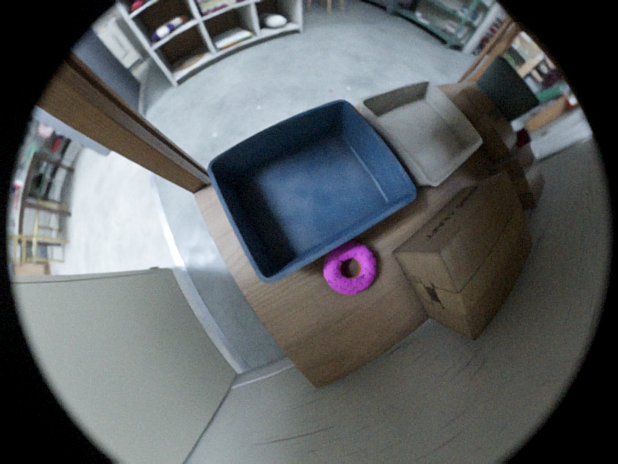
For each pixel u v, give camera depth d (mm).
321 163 374
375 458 103
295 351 340
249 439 215
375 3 952
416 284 319
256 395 409
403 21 874
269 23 639
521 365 81
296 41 762
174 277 617
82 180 681
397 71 736
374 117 321
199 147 677
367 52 753
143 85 759
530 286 169
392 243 362
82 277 201
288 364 519
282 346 341
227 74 728
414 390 204
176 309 527
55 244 536
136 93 682
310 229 361
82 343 115
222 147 676
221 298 619
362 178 371
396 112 391
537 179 252
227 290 623
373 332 344
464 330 209
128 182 666
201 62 663
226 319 612
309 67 727
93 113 67
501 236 203
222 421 298
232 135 681
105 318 225
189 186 341
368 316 348
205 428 263
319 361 338
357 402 250
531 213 296
